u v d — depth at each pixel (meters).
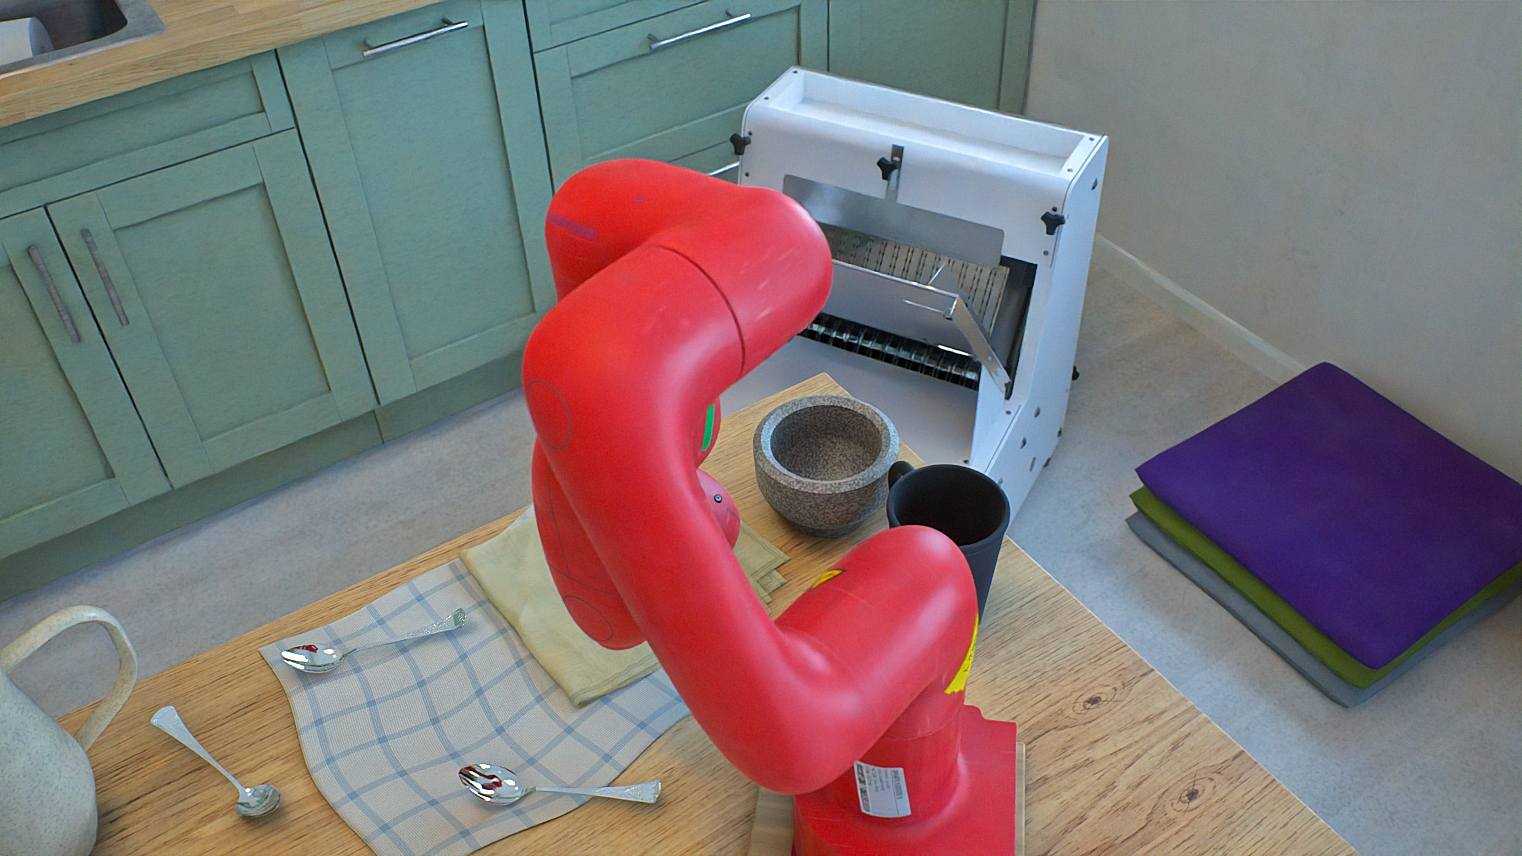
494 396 2.633
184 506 2.371
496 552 1.097
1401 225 2.244
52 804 0.842
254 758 0.963
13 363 1.993
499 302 2.440
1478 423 2.266
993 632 1.028
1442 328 2.254
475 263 2.363
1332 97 2.261
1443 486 2.136
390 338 2.341
